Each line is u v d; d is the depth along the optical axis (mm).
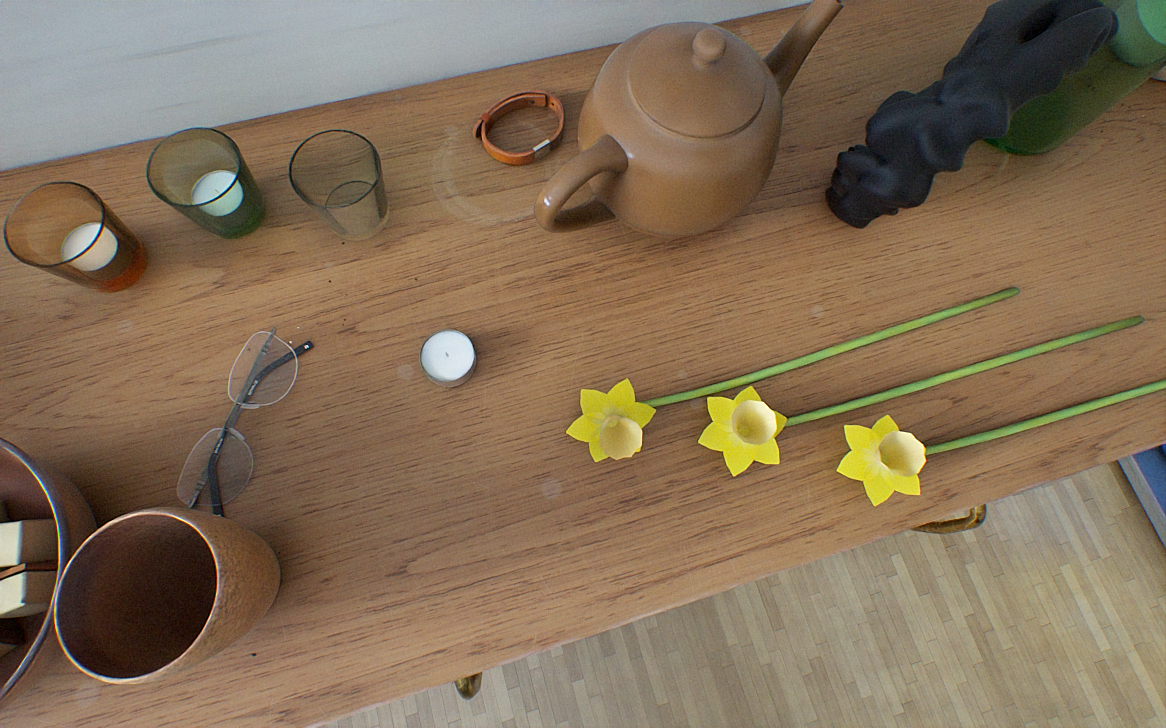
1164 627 1185
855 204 446
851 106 527
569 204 486
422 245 470
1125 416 456
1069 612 1185
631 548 412
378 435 427
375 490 416
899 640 1156
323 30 444
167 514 297
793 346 460
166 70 437
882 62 542
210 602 382
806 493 429
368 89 507
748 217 490
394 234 472
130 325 441
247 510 408
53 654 332
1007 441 446
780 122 396
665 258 477
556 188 382
